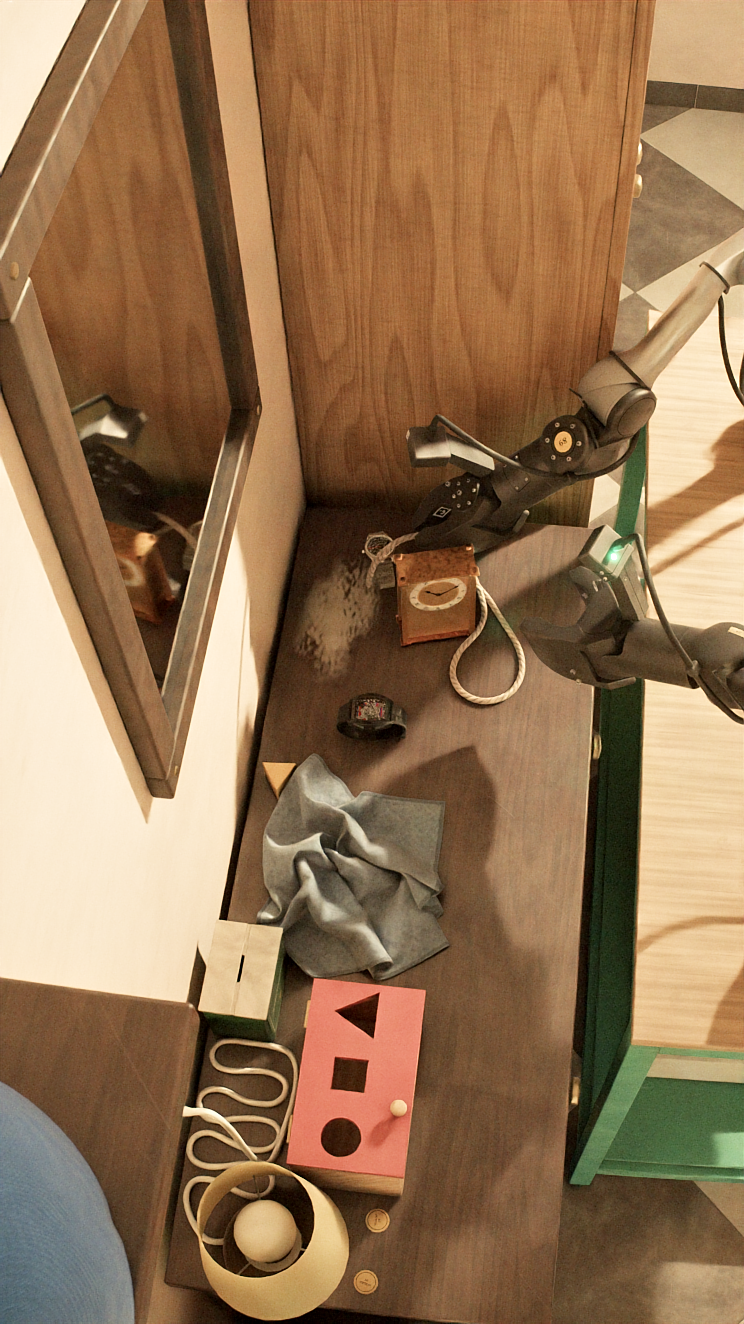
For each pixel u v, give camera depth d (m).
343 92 1.362
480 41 1.292
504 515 1.659
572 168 1.411
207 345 1.245
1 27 0.719
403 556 1.666
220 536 1.332
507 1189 1.398
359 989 1.408
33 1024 0.512
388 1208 1.390
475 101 1.354
